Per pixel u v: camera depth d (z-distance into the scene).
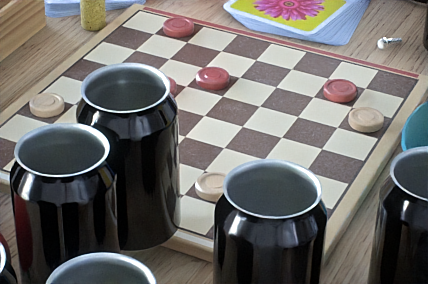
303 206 0.662
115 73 0.716
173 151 0.704
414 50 1.005
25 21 0.990
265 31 1.026
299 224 0.608
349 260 0.754
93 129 0.669
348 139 0.859
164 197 0.715
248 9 1.043
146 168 0.692
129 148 0.679
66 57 0.978
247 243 0.608
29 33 1.002
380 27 1.041
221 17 1.049
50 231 0.645
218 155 0.837
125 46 0.975
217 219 0.624
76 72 0.935
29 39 1.005
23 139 0.659
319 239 0.620
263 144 0.850
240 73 0.940
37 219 0.642
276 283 0.620
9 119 0.871
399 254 0.640
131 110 0.742
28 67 0.962
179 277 0.735
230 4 1.051
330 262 0.751
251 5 1.051
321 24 1.022
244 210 0.605
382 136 0.864
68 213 0.637
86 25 1.018
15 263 0.742
